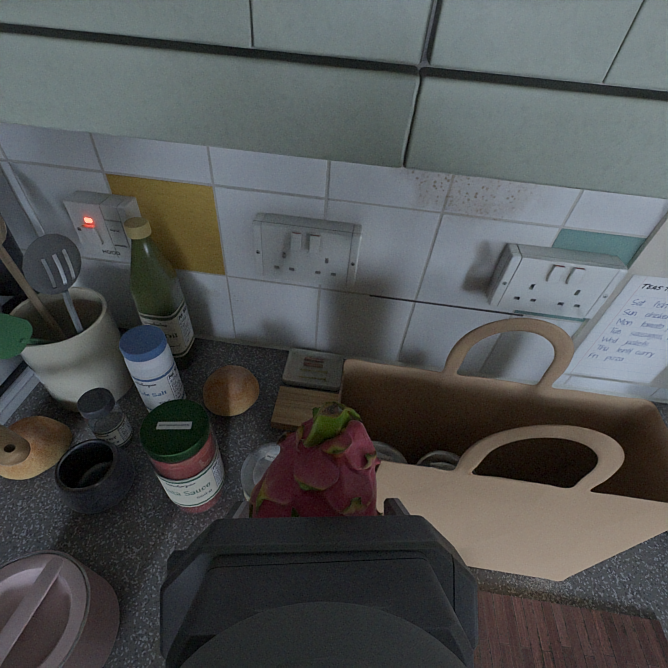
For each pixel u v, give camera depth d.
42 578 0.363
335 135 0.154
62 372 0.526
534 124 0.143
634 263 0.502
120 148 0.490
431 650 0.083
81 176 0.525
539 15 0.121
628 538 0.362
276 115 0.152
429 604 0.114
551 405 0.405
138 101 0.155
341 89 0.143
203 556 0.142
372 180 0.477
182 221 0.555
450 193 0.477
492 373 0.697
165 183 0.516
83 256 0.628
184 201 0.532
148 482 0.528
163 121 0.159
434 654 0.082
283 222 0.512
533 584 0.471
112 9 0.135
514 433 0.266
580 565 0.427
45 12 0.138
